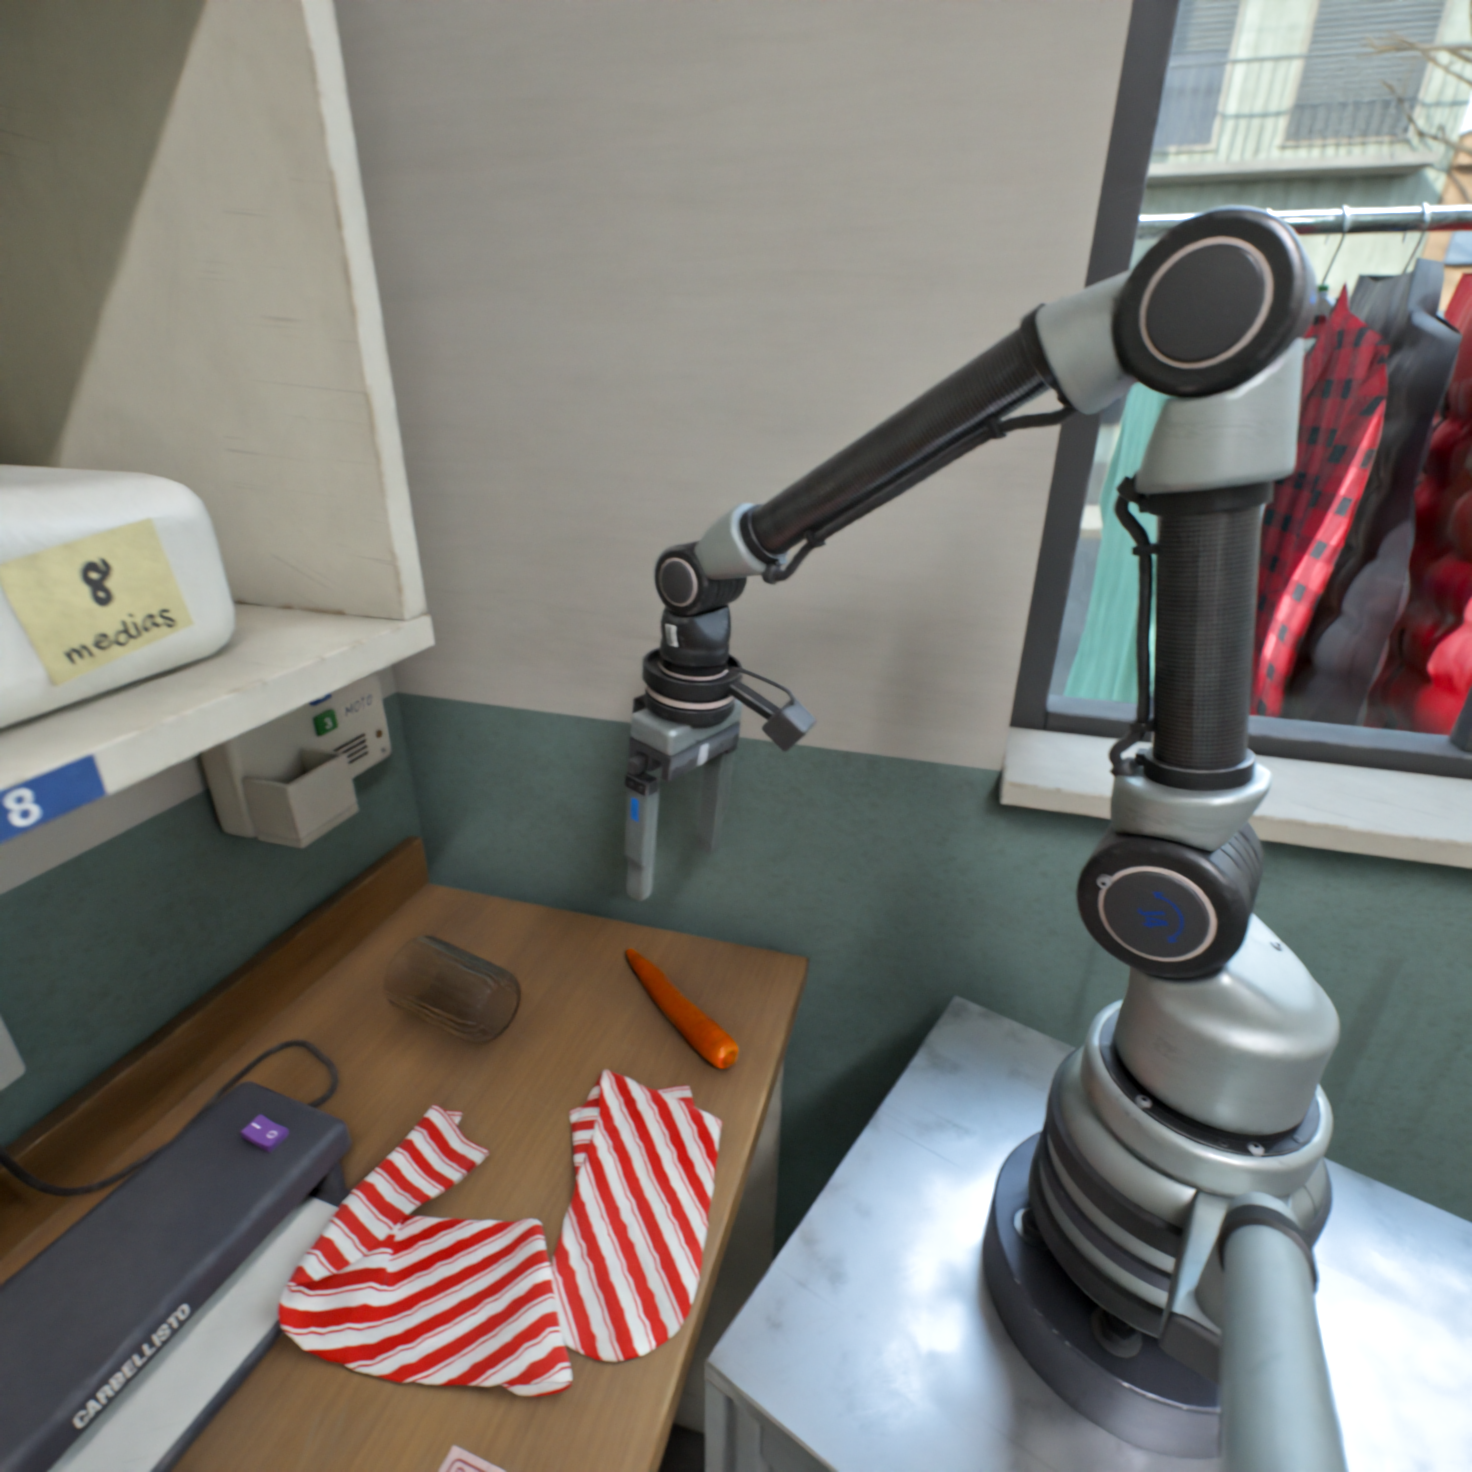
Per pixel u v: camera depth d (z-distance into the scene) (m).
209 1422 0.422
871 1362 0.461
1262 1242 0.274
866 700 0.681
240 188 0.351
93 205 0.373
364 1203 0.515
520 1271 0.492
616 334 0.618
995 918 0.730
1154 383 0.312
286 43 0.322
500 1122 0.602
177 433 0.411
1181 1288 0.343
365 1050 0.665
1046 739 0.729
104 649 0.299
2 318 0.412
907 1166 0.577
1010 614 0.620
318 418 0.385
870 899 0.760
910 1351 0.466
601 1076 0.632
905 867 0.735
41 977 0.521
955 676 0.651
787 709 0.514
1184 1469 0.416
